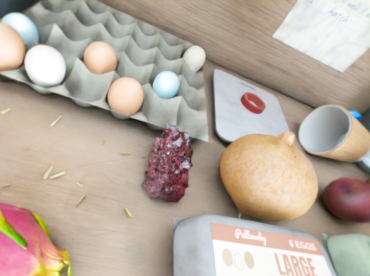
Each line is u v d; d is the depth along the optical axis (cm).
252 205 25.6
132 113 30.4
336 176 46.3
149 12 50.0
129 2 48.8
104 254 21.0
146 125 33.8
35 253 14.6
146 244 23.1
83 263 20.0
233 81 50.8
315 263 21.0
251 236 20.1
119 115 30.0
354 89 61.0
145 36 45.6
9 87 28.5
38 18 36.9
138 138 31.6
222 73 51.2
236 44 54.0
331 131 51.7
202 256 17.4
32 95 29.1
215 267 17.1
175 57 46.8
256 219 30.9
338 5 47.3
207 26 51.5
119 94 27.9
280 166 24.6
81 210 22.7
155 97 34.2
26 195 21.6
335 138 52.7
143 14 50.3
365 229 39.0
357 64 56.1
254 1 47.6
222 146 37.8
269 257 19.4
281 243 20.9
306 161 26.5
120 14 48.0
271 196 24.2
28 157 23.9
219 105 42.0
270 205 24.6
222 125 38.4
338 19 49.1
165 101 34.8
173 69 42.9
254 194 24.8
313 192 25.6
